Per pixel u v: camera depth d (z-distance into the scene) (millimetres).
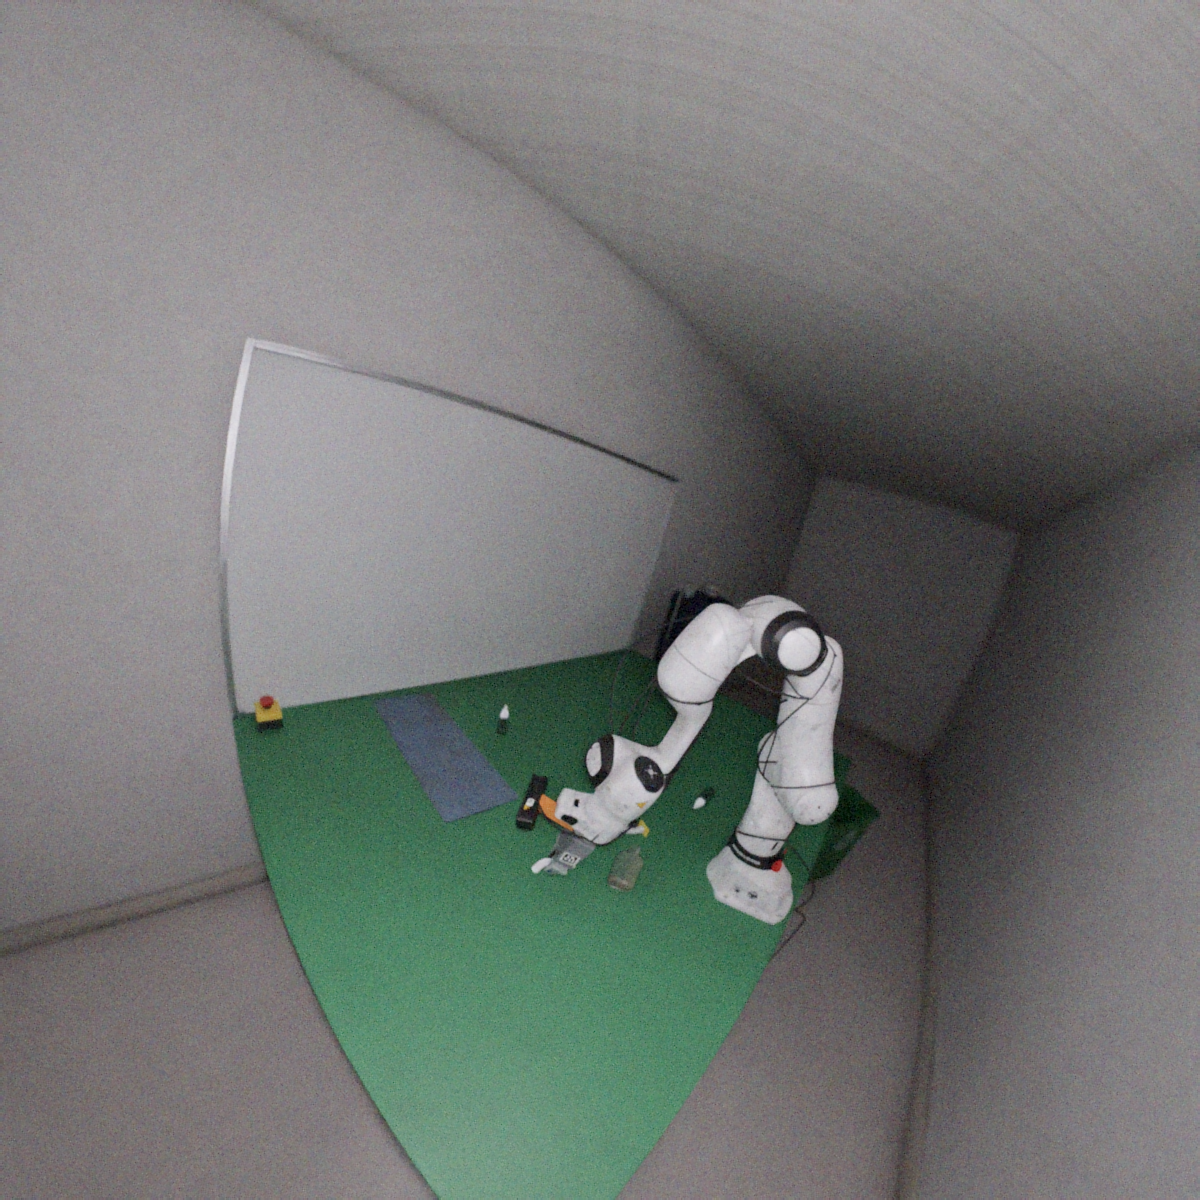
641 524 1956
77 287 299
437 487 1111
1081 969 513
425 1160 220
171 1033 453
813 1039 963
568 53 420
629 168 775
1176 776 523
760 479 2996
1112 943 472
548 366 1291
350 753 889
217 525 724
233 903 892
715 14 302
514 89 521
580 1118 315
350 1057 305
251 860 991
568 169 808
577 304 1254
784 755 702
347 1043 321
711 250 1096
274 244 548
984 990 811
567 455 1446
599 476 1616
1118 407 814
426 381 1006
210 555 731
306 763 795
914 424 1918
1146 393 669
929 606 3504
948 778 2552
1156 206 252
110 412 446
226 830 905
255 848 999
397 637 1183
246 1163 302
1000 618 2842
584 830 668
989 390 1224
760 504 3162
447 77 474
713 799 1138
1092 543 1417
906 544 3615
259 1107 421
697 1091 780
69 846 501
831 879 1835
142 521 576
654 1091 366
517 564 1466
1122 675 920
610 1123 314
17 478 333
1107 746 875
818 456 3443
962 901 1353
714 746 1454
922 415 1763
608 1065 398
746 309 1436
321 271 659
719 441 2338
